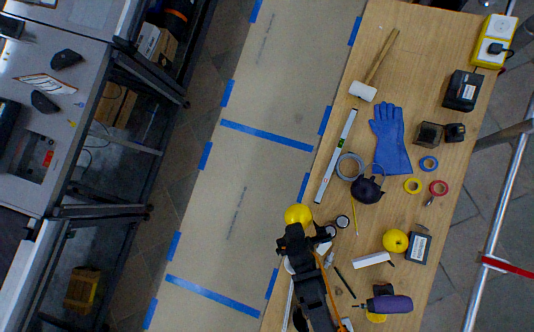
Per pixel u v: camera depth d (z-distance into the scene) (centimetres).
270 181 218.0
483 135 200.8
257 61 228.5
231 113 227.5
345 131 133.1
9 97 154.7
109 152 223.0
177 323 217.9
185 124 232.4
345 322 129.0
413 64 137.1
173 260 222.9
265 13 231.3
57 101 150.6
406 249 129.0
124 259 215.3
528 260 190.4
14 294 141.2
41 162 158.4
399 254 130.1
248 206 218.6
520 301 188.9
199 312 216.3
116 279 213.9
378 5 142.0
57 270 219.6
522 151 110.4
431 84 135.1
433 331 194.0
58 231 150.8
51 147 158.4
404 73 137.2
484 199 197.0
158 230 227.2
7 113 147.8
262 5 232.3
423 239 127.1
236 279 214.8
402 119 134.8
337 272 132.1
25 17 157.9
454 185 129.7
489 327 189.9
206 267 218.8
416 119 134.5
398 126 134.0
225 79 231.2
